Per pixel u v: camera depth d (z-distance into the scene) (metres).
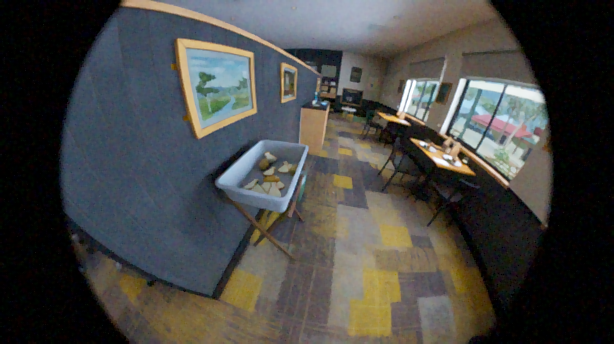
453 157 1.267
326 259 1.065
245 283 0.837
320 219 1.420
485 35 0.616
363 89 5.711
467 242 1.025
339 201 1.655
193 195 0.531
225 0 1.340
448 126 1.807
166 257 0.372
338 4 1.632
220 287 0.724
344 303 0.766
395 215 1.487
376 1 1.300
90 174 0.127
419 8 1.074
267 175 0.799
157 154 0.339
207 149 0.581
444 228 1.272
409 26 1.712
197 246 0.561
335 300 0.787
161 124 0.333
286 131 1.741
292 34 3.473
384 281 0.882
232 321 0.591
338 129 4.129
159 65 0.255
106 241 0.154
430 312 0.585
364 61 4.974
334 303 0.768
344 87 5.874
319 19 2.348
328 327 0.626
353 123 4.992
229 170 0.630
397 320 0.606
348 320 0.660
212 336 0.468
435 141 2.050
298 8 1.896
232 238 0.893
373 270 0.972
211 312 0.602
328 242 1.203
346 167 2.322
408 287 0.806
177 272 0.415
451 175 1.583
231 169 0.645
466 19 0.731
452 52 1.345
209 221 0.650
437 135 1.997
